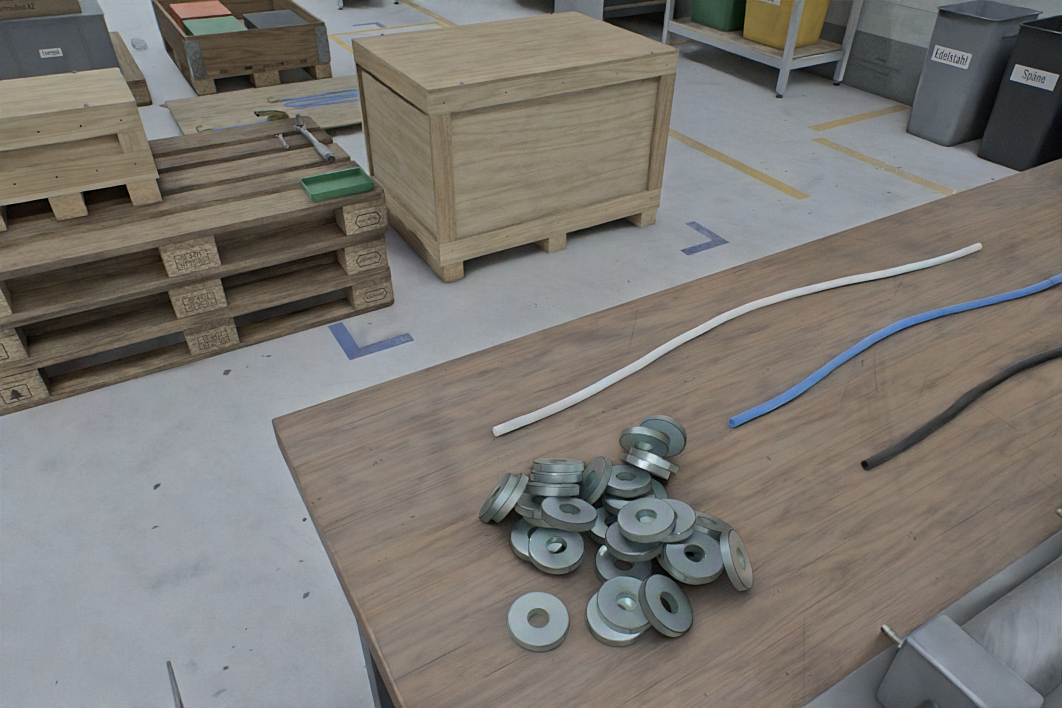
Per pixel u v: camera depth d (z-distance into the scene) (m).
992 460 0.736
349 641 1.555
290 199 2.275
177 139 2.658
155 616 1.599
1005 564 0.635
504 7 6.383
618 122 2.767
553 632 0.568
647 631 0.579
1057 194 1.244
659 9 5.695
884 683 0.514
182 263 2.126
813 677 0.550
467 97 2.379
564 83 2.537
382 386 0.816
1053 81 3.355
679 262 2.864
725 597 0.604
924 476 0.717
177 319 2.215
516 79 2.435
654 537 0.596
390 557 0.632
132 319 2.211
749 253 2.928
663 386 0.823
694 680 0.547
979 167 3.649
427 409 0.786
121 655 1.527
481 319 2.530
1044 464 0.733
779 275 1.021
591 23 3.019
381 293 2.540
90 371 2.240
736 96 4.507
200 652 1.533
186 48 4.170
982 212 1.186
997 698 0.452
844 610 0.596
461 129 2.447
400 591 0.605
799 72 4.922
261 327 2.437
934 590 0.613
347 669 1.506
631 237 3.025
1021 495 0.699
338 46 5.305
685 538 0.608
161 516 1.820
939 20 3.682
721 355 0.870
